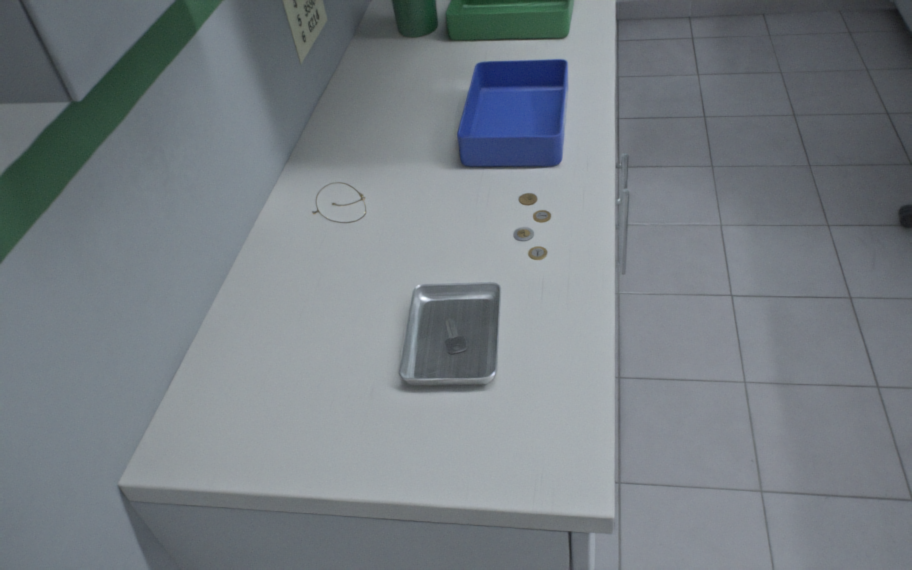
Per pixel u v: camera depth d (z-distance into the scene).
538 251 0.912
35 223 0.626
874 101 2.669
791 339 1.942
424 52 1.320
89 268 0.693
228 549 0.801
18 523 0.614
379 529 0.727
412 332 0.829
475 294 0.865
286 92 1.113
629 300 2.100
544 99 1.160
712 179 2.448
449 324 0.835
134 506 0.762
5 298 0.596
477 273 0.899
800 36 3.052
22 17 0.511
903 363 1.852
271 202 1.047
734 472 1.688
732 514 1.617
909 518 1.571
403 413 0.762
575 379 0.770
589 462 0.699
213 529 0.774
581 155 1.050
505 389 0.770
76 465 0.680
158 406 0.805
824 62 2.890
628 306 2.084
